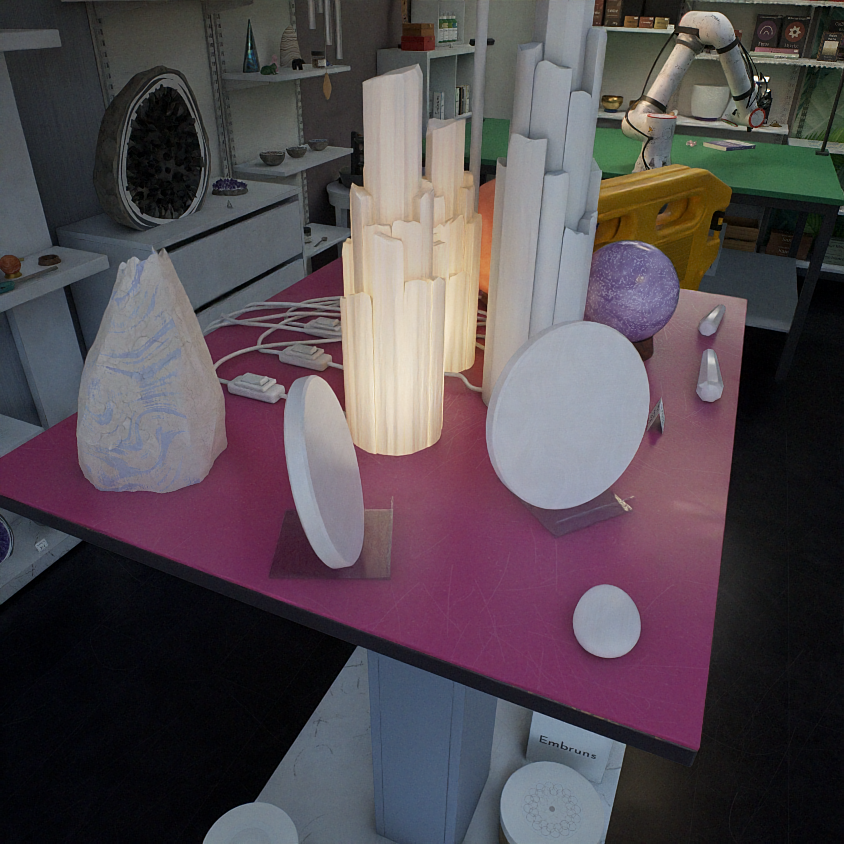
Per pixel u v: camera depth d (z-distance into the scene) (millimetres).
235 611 1836
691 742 396
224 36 2639
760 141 3933
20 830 1333
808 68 3672
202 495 587
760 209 4093
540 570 516
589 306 784
